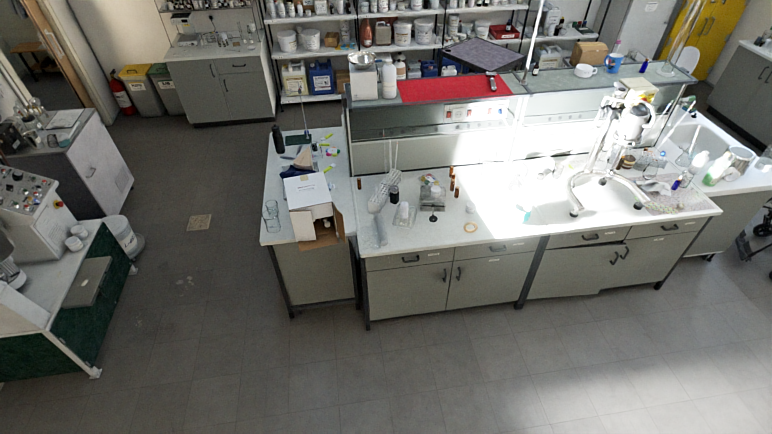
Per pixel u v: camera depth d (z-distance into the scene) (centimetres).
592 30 541.2
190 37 473.4
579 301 329.8
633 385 281.2
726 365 291.1
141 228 390.1
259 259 362.3
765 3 505.5
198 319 319.3
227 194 424.7
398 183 291.7
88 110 368.5
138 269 354.8
